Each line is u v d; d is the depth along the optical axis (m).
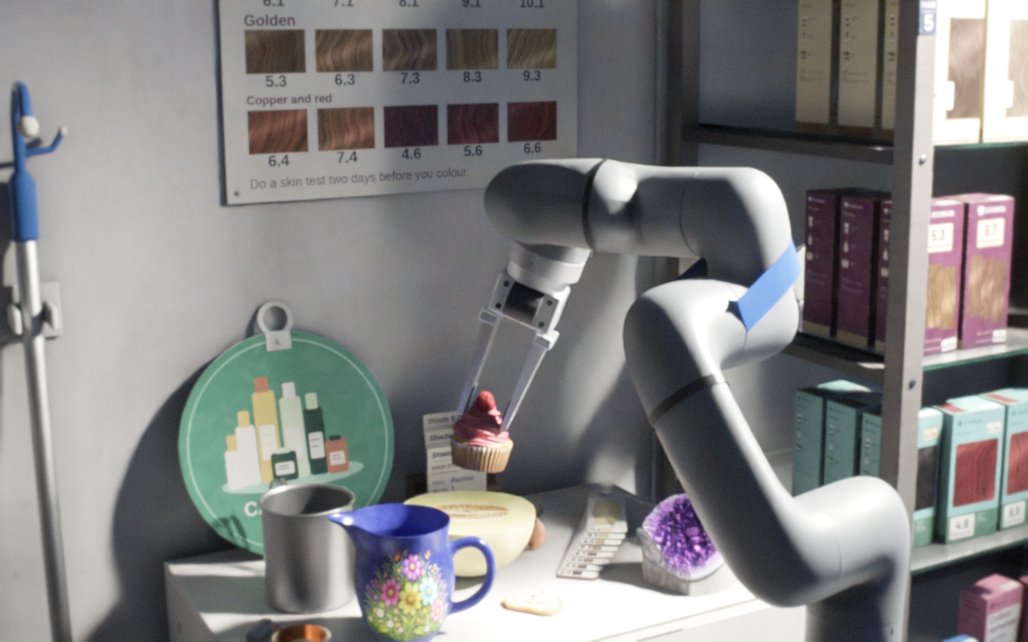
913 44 1.344
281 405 1.528
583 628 1.332
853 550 1.004
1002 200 1.488
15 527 1.434
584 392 1.772
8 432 1.415
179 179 1.465
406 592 1.256
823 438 1.595
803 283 1.596
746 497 0.988
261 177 1.505
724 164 1.811
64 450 1.448
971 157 2.042
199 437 1.479
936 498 1.535
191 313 1.495
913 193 1.369
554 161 1.205
